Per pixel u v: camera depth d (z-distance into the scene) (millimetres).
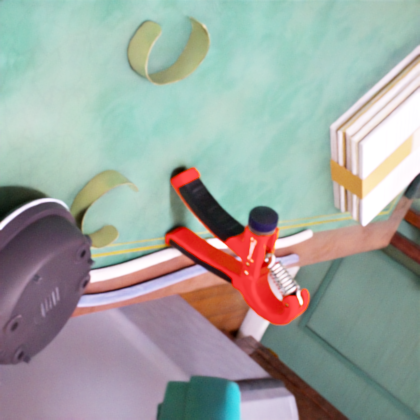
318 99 806
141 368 1468
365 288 2661
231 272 689
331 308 2744
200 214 685
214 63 651
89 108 576
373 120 847
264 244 642
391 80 878
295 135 814
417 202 2532
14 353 542
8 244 518
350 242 1094
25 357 560
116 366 1496
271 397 1579
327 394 2774
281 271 648
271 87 732
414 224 2468
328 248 1050
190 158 703
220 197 778
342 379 2734
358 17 771
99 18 534
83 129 584
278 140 795
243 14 642
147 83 606
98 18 533
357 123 848
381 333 2635
